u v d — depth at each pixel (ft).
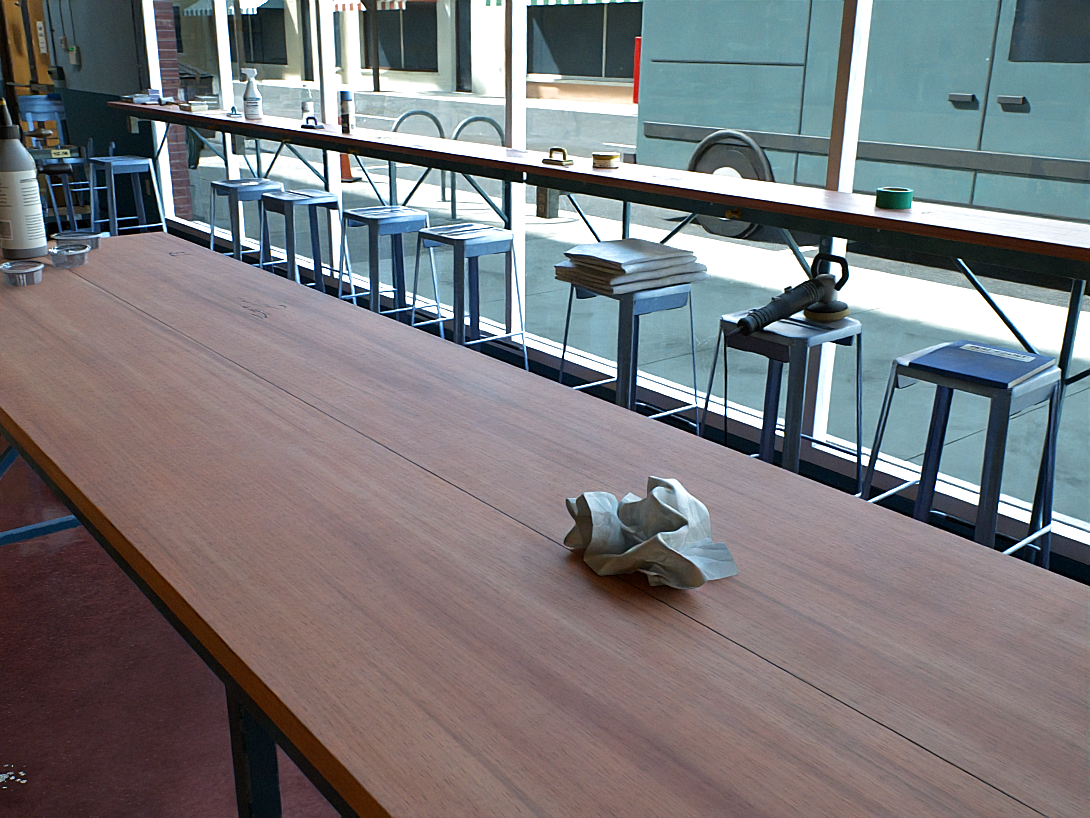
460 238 13.771
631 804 2.089
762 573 3.005
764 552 3.129
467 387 4.594
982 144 22.434
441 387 4.590
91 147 26.948
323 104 19.071
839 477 11.605
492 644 2.638
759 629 2.718
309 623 2.725
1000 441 8.067
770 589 2.917
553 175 12.566
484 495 3.503
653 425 4.160
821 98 25.321
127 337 5.309
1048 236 8.354
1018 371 8.187
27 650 8.962
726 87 27.507
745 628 2.722
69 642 9.087
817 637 2.684
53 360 4.919
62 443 3.916
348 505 3.418
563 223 30.321
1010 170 22.023
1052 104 21.139
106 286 6.392
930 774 2.183
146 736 7.874
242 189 18.414
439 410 4.305
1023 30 21.283
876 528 3.292
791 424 9.474
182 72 48.169
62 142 28.688
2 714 8.113
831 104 25.137
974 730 2.325
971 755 2.243
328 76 18.934
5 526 11.226
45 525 8.034
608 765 2.201
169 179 26.421
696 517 3.177
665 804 2.090
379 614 2.771
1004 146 22.071
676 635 2.686
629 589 2.910
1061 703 2.424
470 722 2.335
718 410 12.997
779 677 2.512
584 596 2.871
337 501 3.447
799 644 2.651
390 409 4.311
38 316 5.691
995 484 8.145
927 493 9.818
